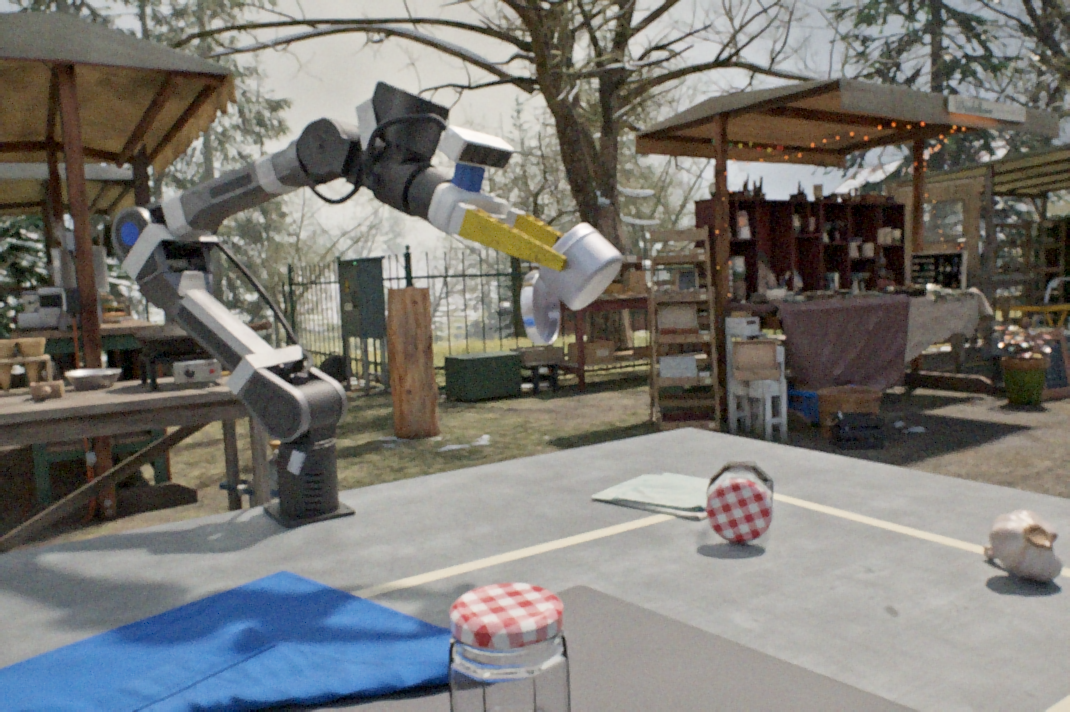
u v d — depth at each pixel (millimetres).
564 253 702
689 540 771
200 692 508
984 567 673
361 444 5233
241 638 575
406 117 768
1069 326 8433
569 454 1171
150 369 2656
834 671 509
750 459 1095
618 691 490
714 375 5191
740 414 5101
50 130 5504
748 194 5811
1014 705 462
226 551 792
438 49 10602
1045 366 5654
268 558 767
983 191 10036
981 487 914
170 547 812
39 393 2555
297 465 874
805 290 6341
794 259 6348
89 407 2405
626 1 9268
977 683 488
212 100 4216
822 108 5744
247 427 6074
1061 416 5283
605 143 9968
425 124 785
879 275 6667
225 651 556
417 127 784
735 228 5692
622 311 9913
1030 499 860
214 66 3729
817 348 5289
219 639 571
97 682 530
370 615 621
